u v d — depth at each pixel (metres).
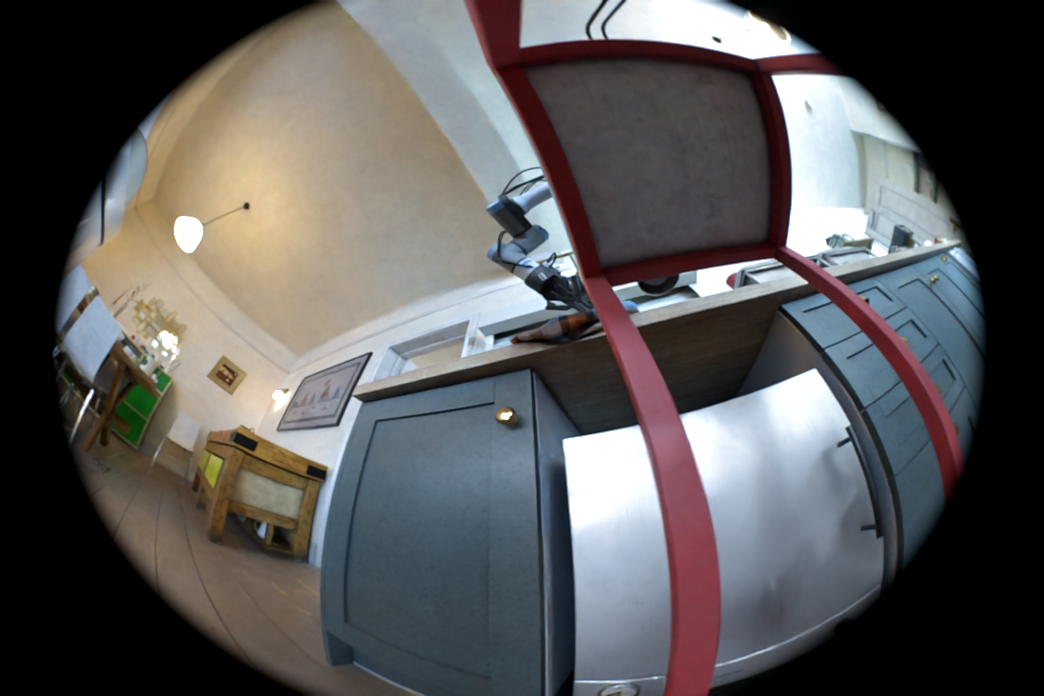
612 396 0.592
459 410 0.482
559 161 0.190
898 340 0.070
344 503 0.385
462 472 0.378
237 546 0.423
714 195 0.215
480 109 0.961
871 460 0.109
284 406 2.241
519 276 0.615
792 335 0.328
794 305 0.324
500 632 0.146
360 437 0.518
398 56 0.476
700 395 0.618
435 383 0.536
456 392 0.511
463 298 2.100
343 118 0.937
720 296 0.376
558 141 0.172
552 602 0.197
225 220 1.317
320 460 1.334
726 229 0.250
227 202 1.162
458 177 1.552
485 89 0.936
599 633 0.123
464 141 1.156
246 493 0.675
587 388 0.558
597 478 0.303
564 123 0.168
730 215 0.232
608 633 0.120
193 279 1.551
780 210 0.190
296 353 3.176
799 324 0.300
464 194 1.676
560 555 0.289
